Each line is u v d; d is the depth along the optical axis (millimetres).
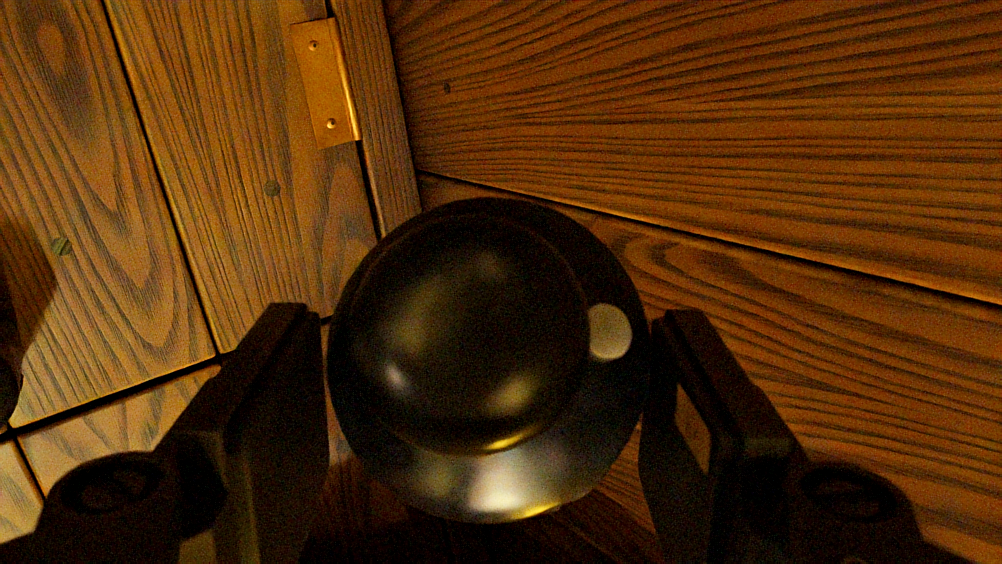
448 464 107
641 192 318
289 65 407
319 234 442
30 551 63
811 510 71
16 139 349
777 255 278
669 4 272
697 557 89
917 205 225
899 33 211
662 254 321
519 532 538
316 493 114
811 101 241
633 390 110
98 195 375
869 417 265
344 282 459
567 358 89
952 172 213
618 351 106
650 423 116
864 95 226
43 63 347
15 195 355
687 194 298
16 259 363
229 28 385
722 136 274
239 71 394
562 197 362
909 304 238
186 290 410
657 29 280
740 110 264
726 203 284
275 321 105
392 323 90
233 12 384
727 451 81
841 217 247
